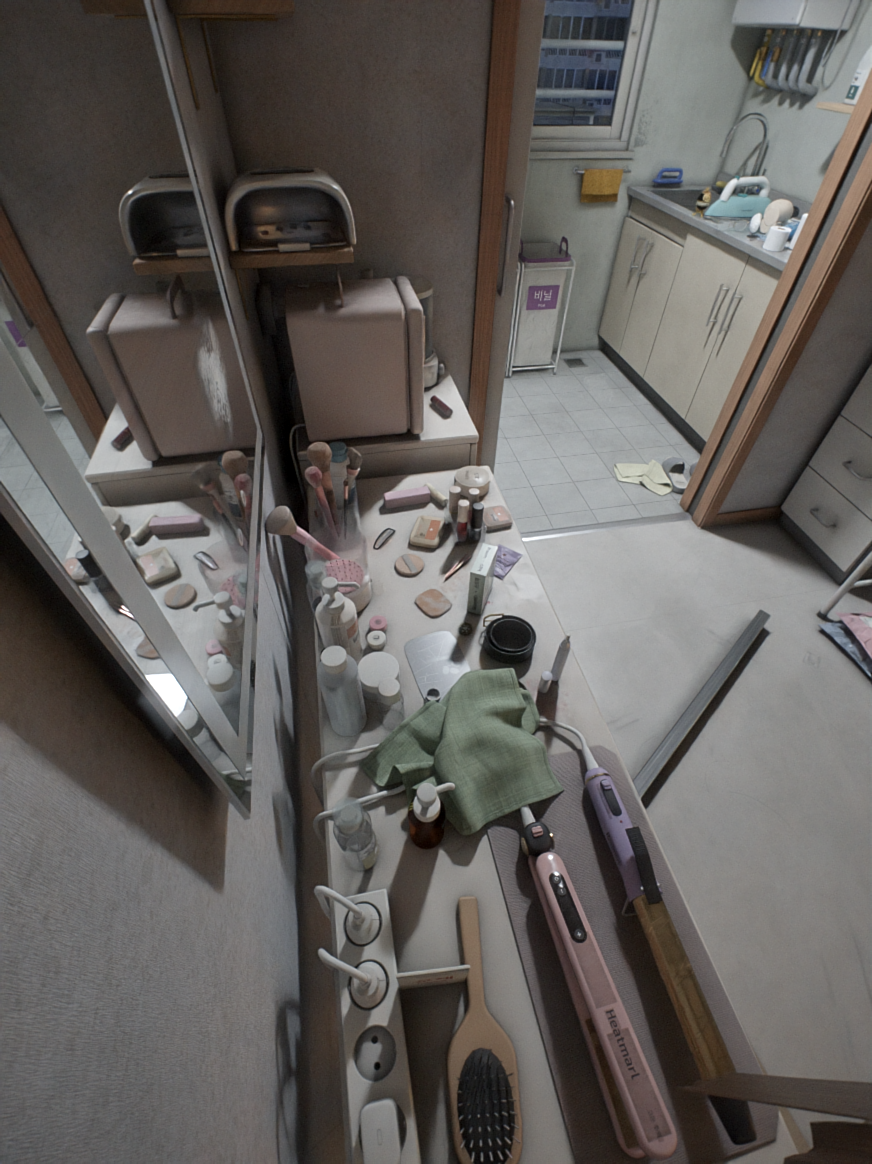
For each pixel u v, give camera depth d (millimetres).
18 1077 166
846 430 1773
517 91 1061
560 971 531
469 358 1413
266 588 742
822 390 1735
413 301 924
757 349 1700
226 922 384
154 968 267
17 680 196
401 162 1068
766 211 2024
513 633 831
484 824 633
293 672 881
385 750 685
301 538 832
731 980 1116
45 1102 175
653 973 530
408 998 517
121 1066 224
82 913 214
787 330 1576
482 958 541
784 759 1462
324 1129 598
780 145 2308
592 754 692
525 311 2770
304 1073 546
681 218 2295
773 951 1152
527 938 551
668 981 490
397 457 1120
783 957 1145
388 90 981
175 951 294
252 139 994
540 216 2675
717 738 1504
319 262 817
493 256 1226
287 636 872
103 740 252
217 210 754
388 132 1027
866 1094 249
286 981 532
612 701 1583
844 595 1891
